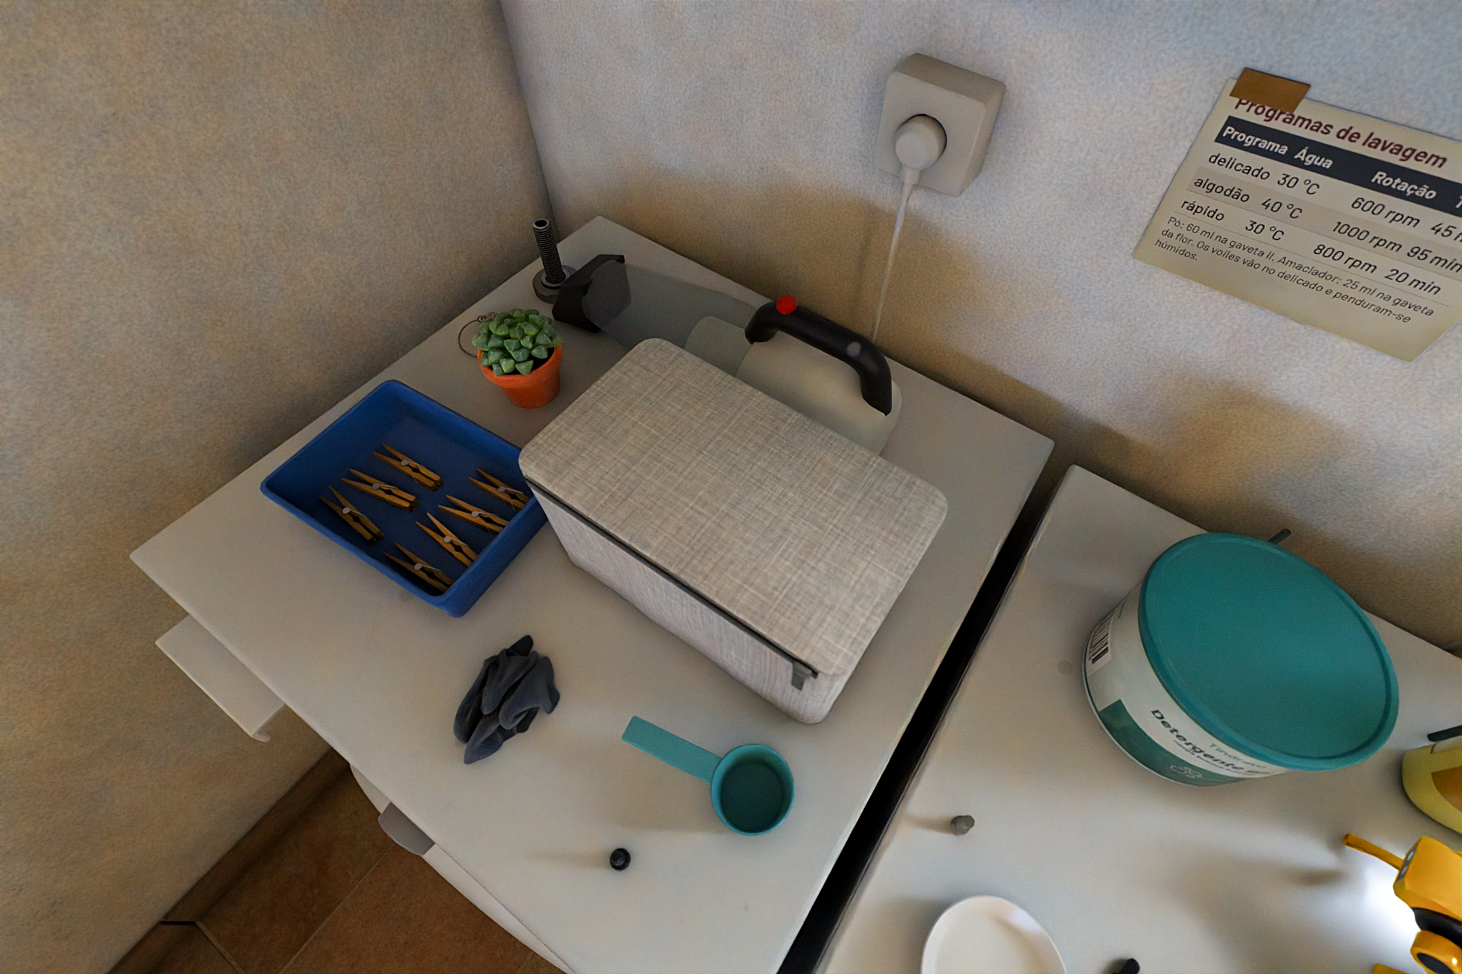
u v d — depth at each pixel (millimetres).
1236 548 474
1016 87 528
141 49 542
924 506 445
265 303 719
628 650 532
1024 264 629
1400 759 511
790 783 453
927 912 442
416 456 622
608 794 473
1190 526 621
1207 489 684
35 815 780
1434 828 485
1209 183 497
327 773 1189
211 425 734
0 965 822
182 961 1065
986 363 737
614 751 489
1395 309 485
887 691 523
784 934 431
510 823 460
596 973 416
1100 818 478
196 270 650
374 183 756
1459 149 409
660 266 791
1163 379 629
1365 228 462
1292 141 452
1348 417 556
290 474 562
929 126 532
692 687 518
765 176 733
